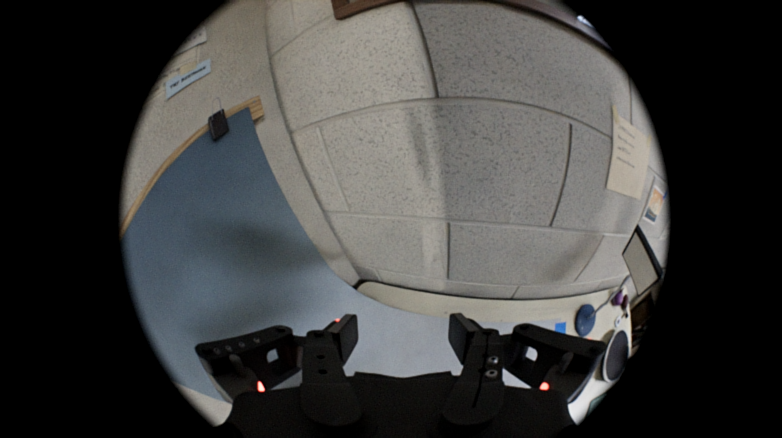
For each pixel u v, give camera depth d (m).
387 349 0.388
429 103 0.209
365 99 0.228
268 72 0.204
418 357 0.358
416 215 0.346
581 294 0.310
